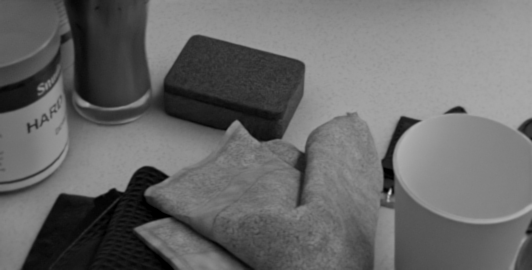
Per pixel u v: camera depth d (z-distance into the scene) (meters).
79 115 0.947
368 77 0.992
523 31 1.043
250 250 0.749
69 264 0.787
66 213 0.862
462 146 0.775
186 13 1.042
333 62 1.004
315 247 0.746
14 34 0.826
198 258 0.747
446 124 0.763
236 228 0.751
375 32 1.034
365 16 1.049
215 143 0.931
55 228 0.853
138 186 0.821
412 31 1.037
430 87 0.987
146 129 0.939
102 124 0.941
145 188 0.820
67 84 0.972
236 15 1.043
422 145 0.765
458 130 0.767
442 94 0.981
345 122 0.880
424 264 0.742
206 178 0.832
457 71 1.002
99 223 0.823
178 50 1.007
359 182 0.857
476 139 0.770
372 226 0.831
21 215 0.871
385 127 0.951
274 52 1.010
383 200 0.891
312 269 0.748
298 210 0.743
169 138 0.933
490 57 1.016
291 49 1.014
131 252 0.752
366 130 0.886
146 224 0.774
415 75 0.996
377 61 1.007
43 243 0.843
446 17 1.052
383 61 1.007
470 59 1.014
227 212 0.765
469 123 0.764
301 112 0.960
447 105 0.972
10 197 0.883
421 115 0.962
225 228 0.756
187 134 0.937
